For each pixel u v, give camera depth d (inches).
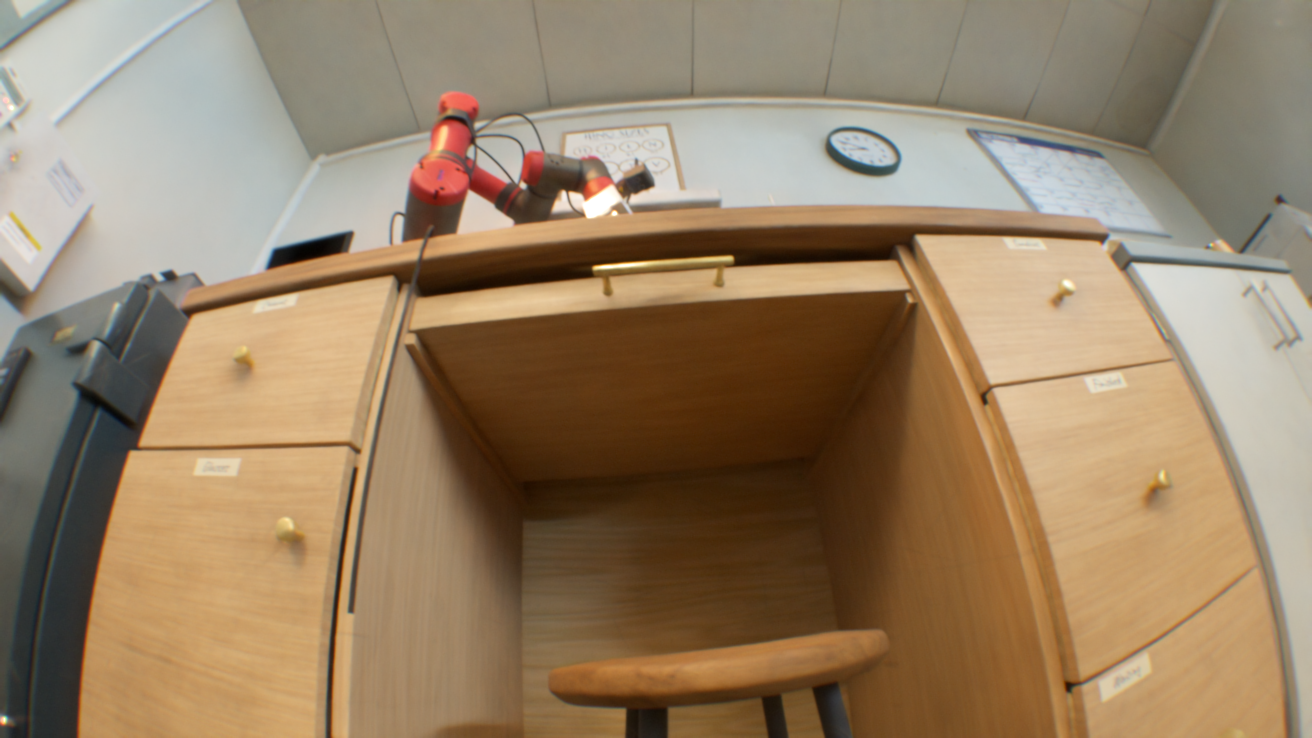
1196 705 7.98
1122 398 15.36
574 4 60.93
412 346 20.38
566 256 21.37
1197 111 55.43
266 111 61.17
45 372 17.94
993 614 14.56
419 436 20.97
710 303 20.46
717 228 20.69
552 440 30.04
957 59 66.69
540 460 32.44
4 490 13.15
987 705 13.88
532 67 68.99
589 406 26.86
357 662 13.11
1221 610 9.55
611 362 23.54
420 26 60.22
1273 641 8.28
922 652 19.58
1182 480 12.91
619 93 74.38
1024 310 18.17
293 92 64.18
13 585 10.31
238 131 55.20
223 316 20.62
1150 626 10.27
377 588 15.46
